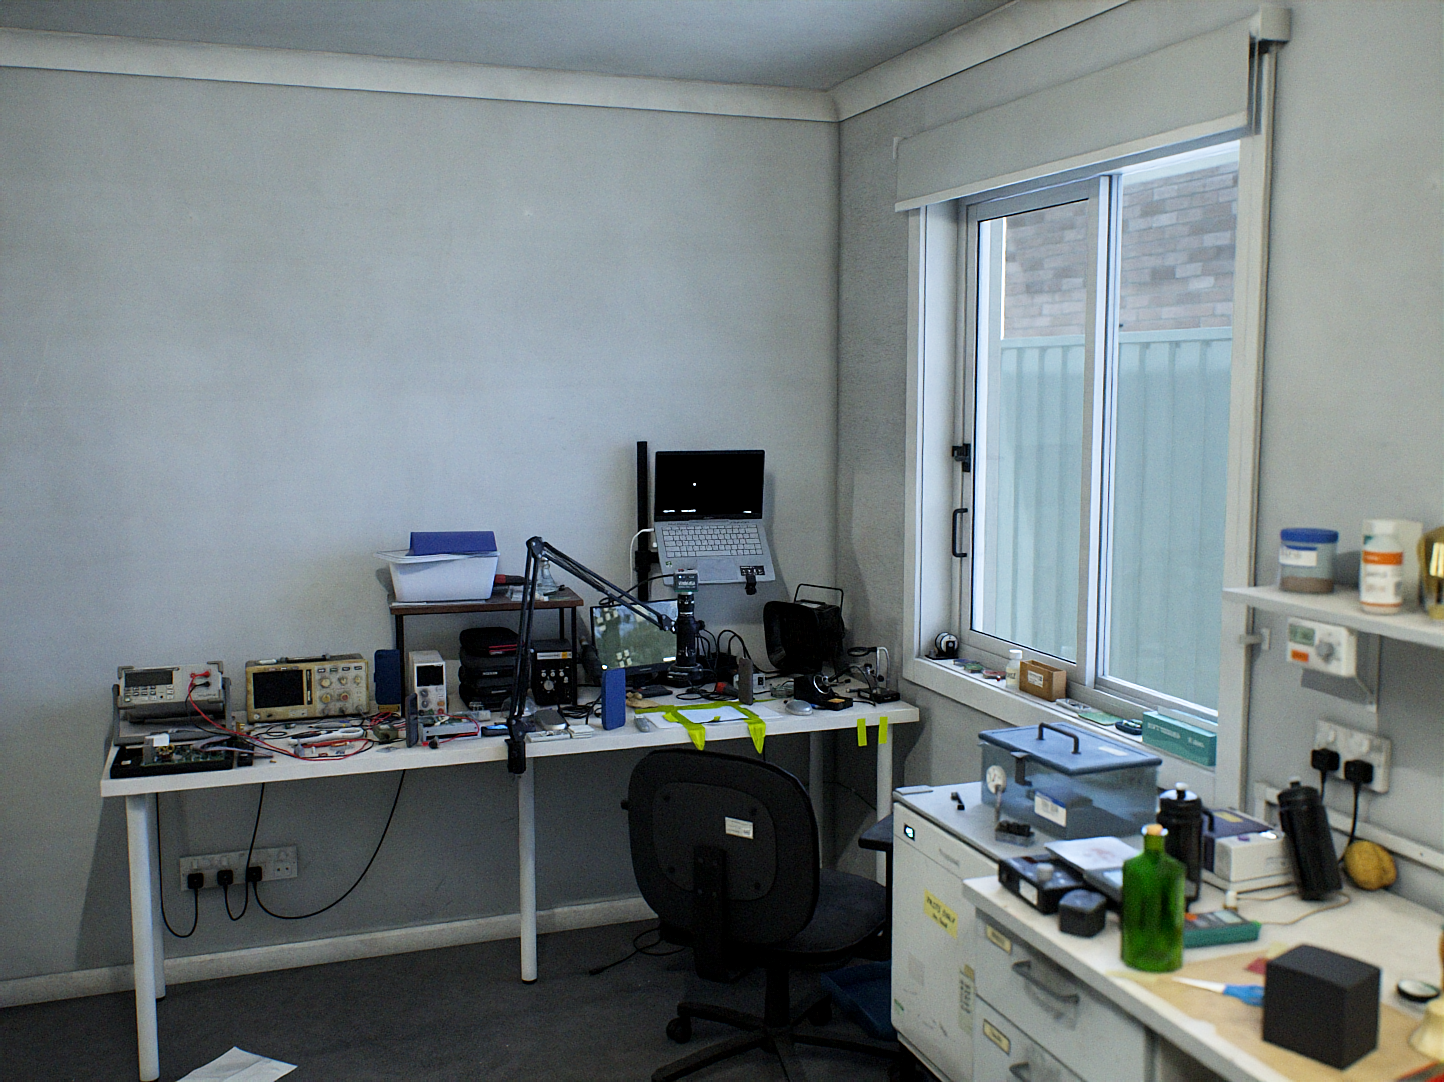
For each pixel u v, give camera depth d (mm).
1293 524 2460
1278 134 2458
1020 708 3297
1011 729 2747
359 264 3730
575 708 3721
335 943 3883
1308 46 2383
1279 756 2515
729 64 3724
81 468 3550
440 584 3666
